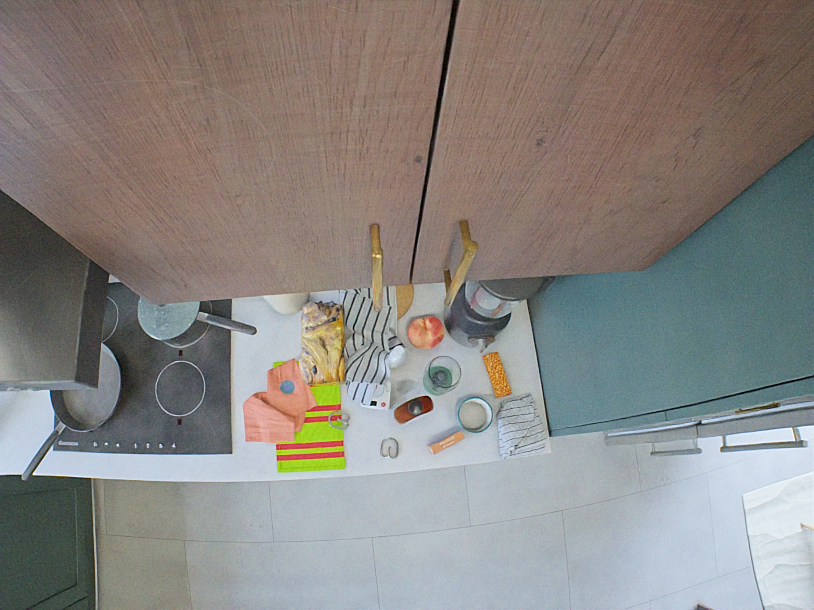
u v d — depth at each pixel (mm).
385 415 1084
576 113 294
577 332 908
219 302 1146
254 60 224
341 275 548
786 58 229
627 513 1867
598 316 811
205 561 1697
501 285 813
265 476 1017
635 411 690
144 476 989
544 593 1735
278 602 1665
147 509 1747
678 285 561
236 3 185
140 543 1689
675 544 1815
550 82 263
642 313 660
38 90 203
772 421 934
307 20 204
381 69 246
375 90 262
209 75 228
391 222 433
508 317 1048
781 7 196
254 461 1027
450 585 1737
